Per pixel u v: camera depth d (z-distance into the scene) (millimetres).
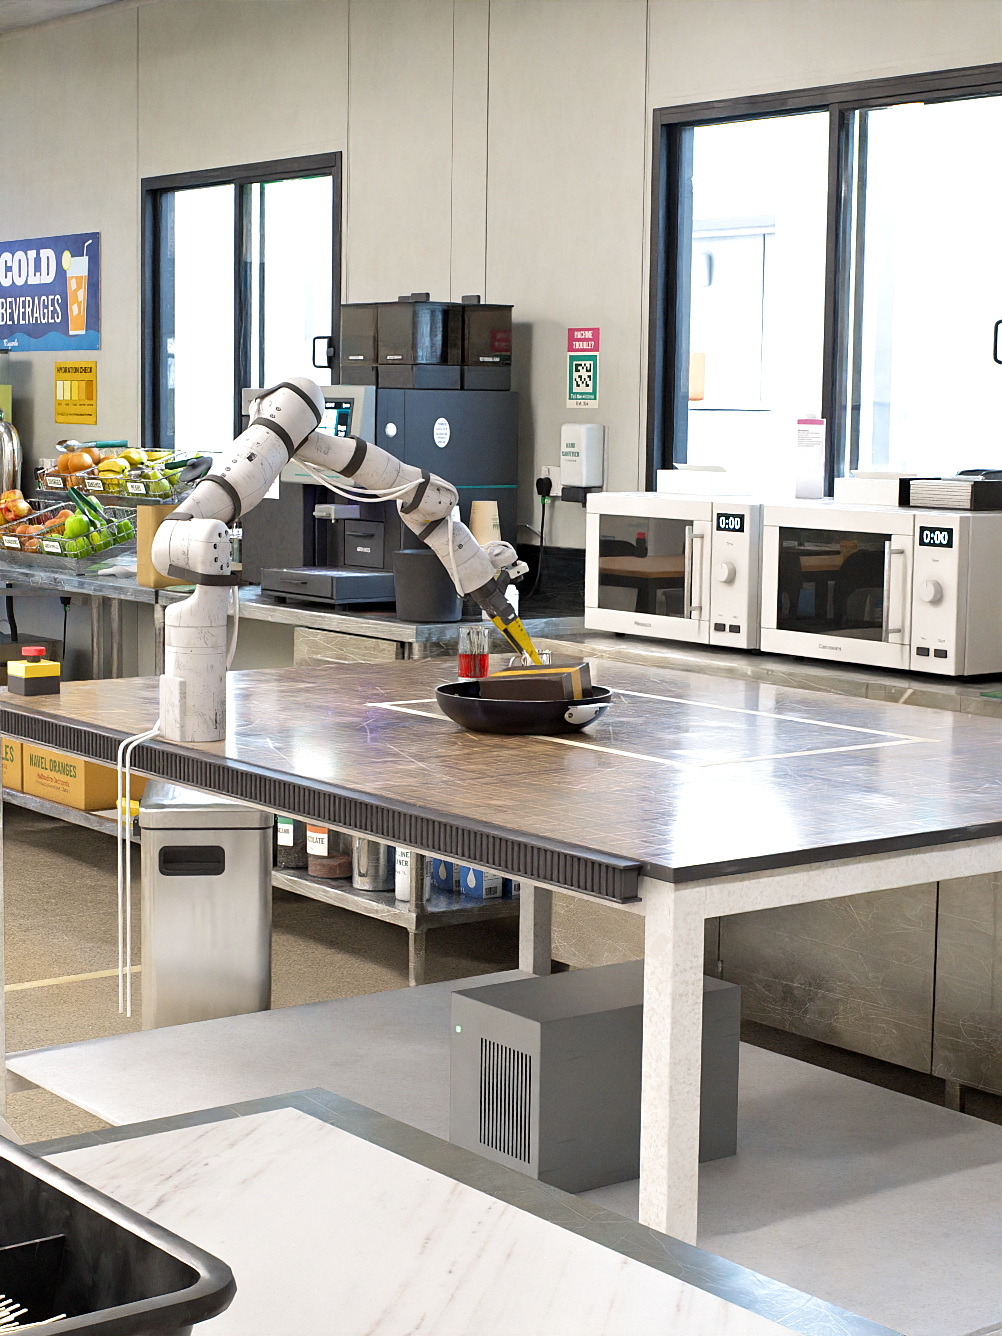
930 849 2880
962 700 4224
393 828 3003
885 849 2818
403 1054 4267
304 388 3833
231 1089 4034
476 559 4062
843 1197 3522
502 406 5988
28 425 8367
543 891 4888
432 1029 4441
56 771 6967
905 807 3031
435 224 6395
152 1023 4661
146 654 7782
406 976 5828
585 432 5824
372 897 5698
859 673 4560
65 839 7573
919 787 3194
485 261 6228
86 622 8101
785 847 2744
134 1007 5491
